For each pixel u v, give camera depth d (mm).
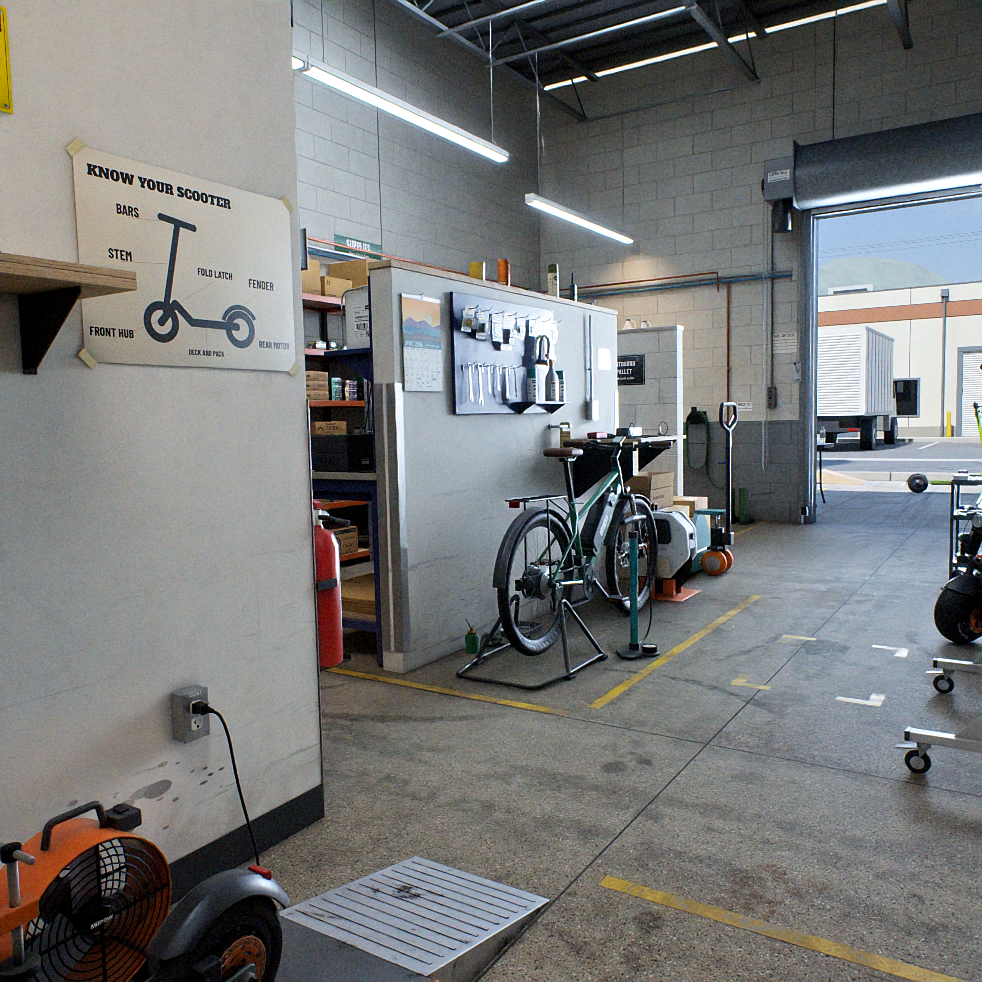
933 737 2605
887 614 4717
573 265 9788
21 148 1681
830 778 2630
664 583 5302
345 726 3173
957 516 5499
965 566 5498
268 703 2264
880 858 2154
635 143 9272
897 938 1827
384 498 3790
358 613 4051
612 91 9365
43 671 1744
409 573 3831
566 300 5025
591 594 4305
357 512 7424
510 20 7968
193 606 2053
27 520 1709
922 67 7752
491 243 9131
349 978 1583
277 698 2290
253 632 2214
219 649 2122
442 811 2467
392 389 3715
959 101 7619
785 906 1954
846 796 2504
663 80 9049
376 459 3796
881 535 7685
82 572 1811
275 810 2289
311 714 2401
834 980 1697
